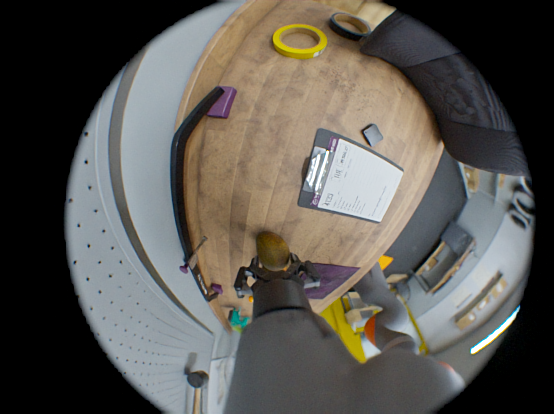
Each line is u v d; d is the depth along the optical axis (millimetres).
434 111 123
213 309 428
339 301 2212
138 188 77
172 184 115
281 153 208
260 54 89
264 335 64
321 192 248
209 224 269
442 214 1548
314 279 183
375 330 357
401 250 1877
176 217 141
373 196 264
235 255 330
